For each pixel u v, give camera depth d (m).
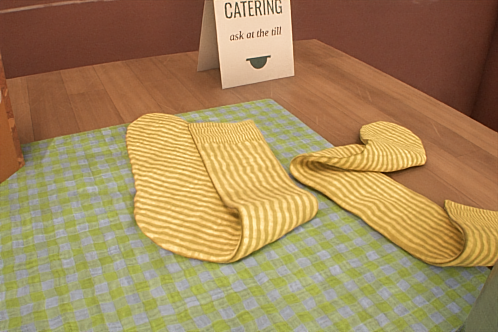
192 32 0.675
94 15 0.591
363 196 0.316
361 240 0.283
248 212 0.262
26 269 0.244
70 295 0.231
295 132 0.408
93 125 0.404
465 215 0.296
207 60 0.531
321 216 0.302
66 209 0.294
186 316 0.225
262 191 0.308
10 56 0.562
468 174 0.362
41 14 0.554
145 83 0.497
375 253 0.273
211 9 0.483
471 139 0.419
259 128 0.411
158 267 0.254
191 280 0.247
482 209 0.311
